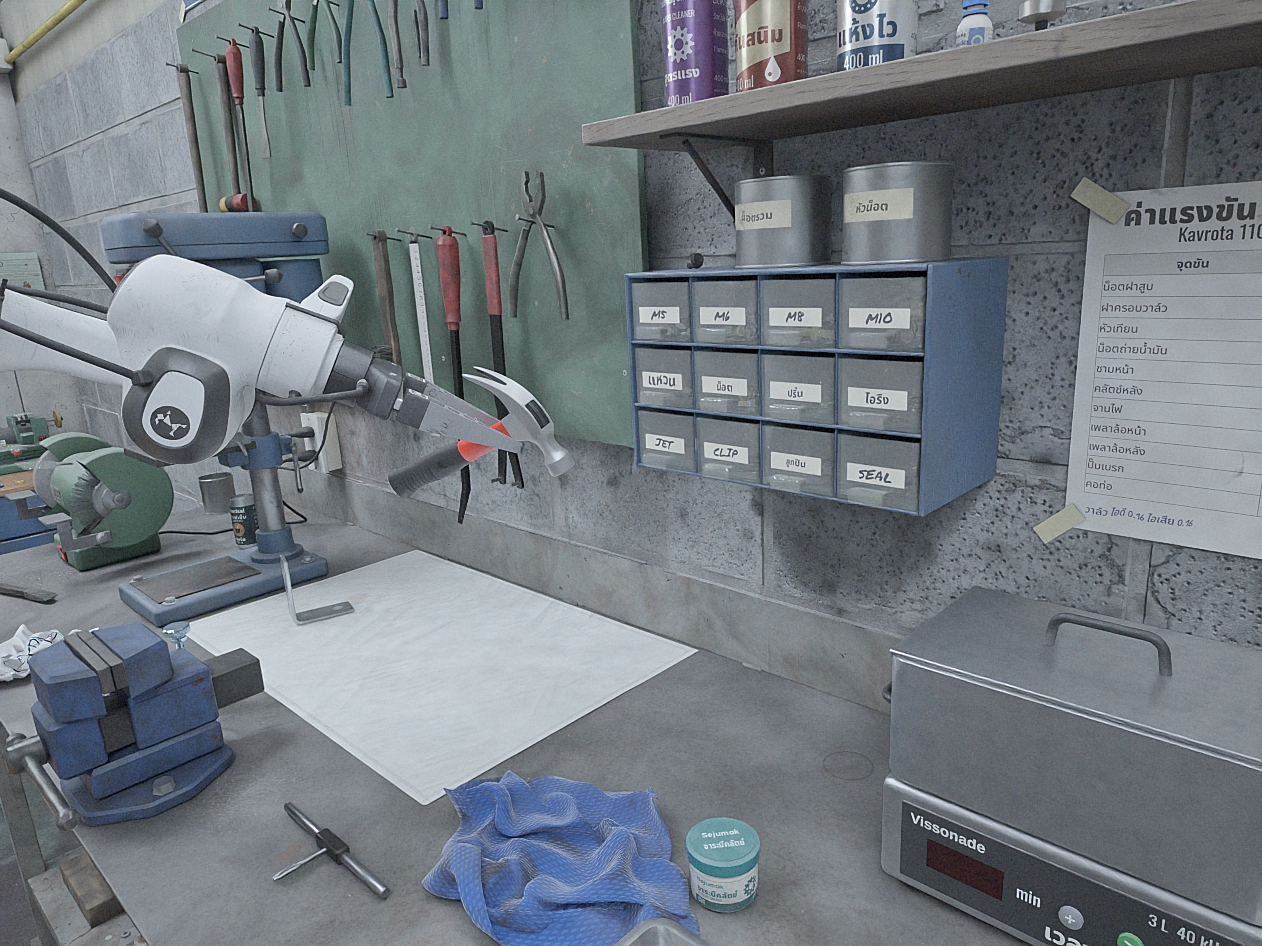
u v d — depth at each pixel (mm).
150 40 1987
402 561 1572
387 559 1587
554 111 1090
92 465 1525
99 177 2441
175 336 733
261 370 759
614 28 993
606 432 1158
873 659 976
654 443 925
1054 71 604
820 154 888
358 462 1744
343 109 1426
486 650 1195
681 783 875
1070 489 787
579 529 1300
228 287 747
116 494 1570
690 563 1153
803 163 903
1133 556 768
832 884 727
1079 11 700
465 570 1509
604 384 1140
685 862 762
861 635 980
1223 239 665
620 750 939
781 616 1056
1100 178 717
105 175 2402
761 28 754
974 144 780
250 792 899
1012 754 613
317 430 1747
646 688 1069
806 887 725
